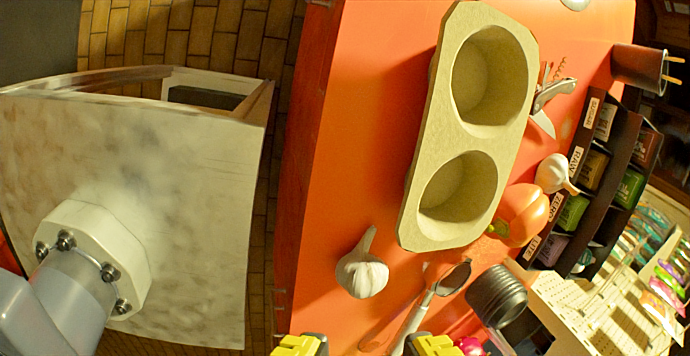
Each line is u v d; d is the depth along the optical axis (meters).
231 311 0.310
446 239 0.233
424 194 0.258
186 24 0.740
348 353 0.387
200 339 0.326
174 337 0.312
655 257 0.573
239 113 0.240
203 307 0.295
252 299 1.443
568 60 0.234
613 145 0.281
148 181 0.205
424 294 0.327
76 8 0.511
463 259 0.292
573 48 0.228
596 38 0.230
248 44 0.850
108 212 0.201
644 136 0.236
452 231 0.240
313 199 0.230
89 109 0.156
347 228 0.255
